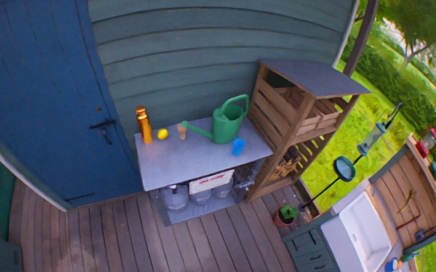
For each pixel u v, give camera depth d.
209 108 1.282
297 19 0.849
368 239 0.858
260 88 1.142
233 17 0.785
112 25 0.647
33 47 0.532
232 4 0.718
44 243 1.425
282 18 0.833
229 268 1.440
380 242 0.736
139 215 1.746
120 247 1.528
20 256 1.209
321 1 0.729
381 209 0.817
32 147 0.953
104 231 1.613
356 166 2.518
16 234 1.402
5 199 1.550
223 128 1.035
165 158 1.079
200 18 0.753
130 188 1.780
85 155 1.218
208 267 1.450
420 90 2.786
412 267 0.425
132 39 0.742
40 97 0.745
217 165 1.055
